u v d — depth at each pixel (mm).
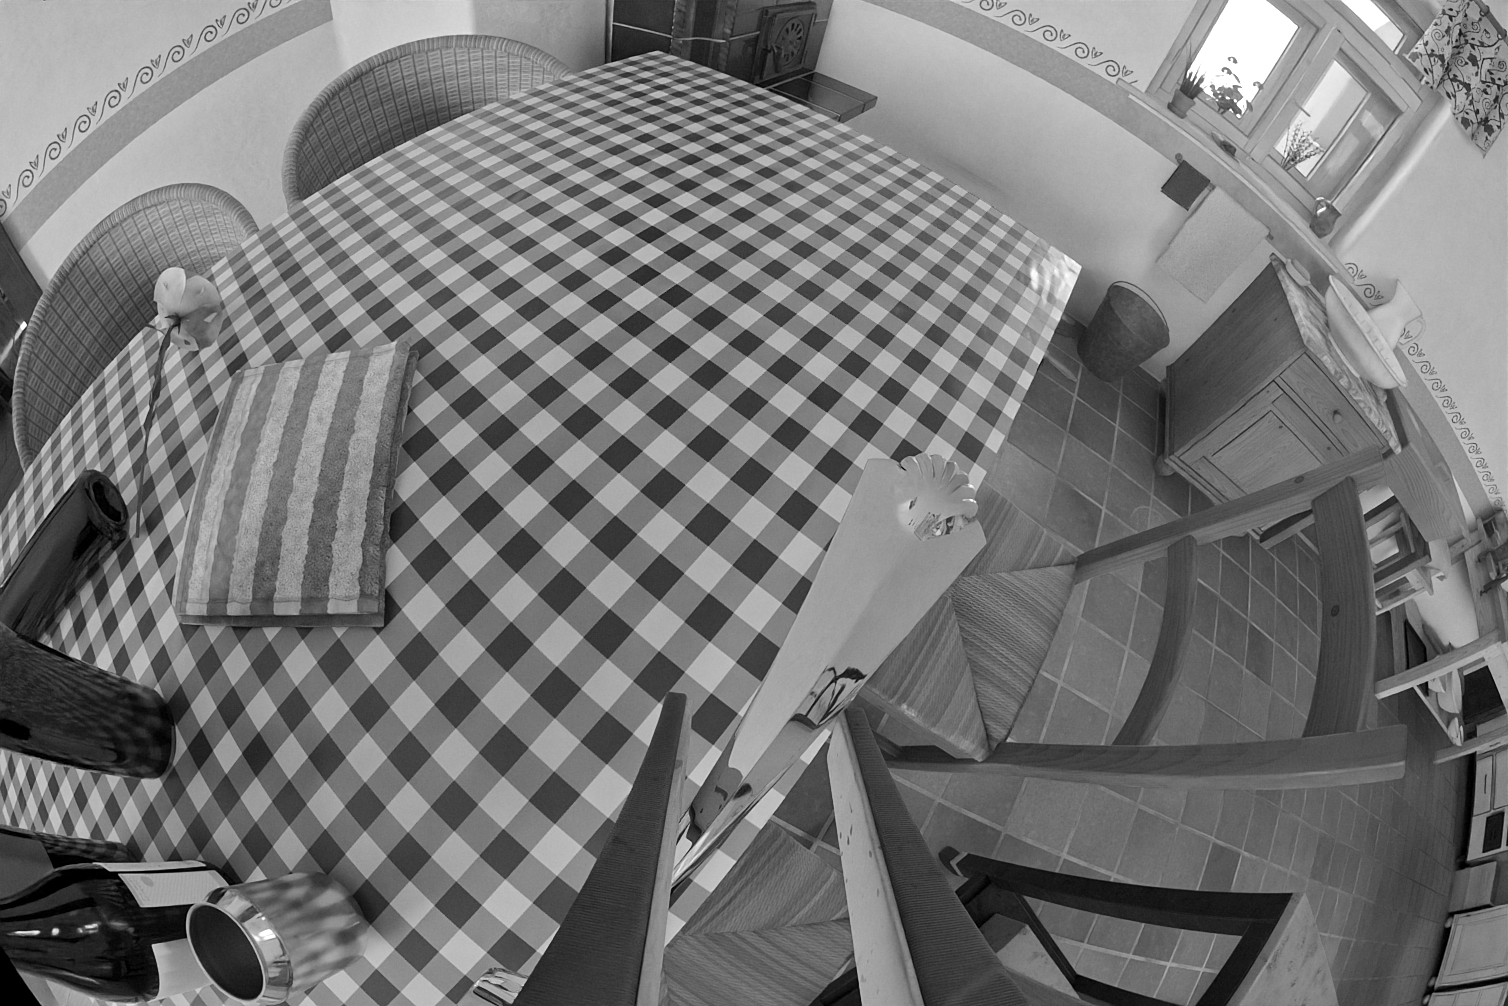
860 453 419
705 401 415
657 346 433
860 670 86
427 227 461
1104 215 1564
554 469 361
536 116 607
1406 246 839
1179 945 787
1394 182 769
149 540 237
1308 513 1345
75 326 324
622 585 331
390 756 240
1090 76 1241
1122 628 1260
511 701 279
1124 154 1366
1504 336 625
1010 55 1333
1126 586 1332
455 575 308
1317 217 1051
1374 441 946
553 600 316
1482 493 940
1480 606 856
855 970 623
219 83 689
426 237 453
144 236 410
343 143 647
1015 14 1215
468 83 776
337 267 413
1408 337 997
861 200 614
